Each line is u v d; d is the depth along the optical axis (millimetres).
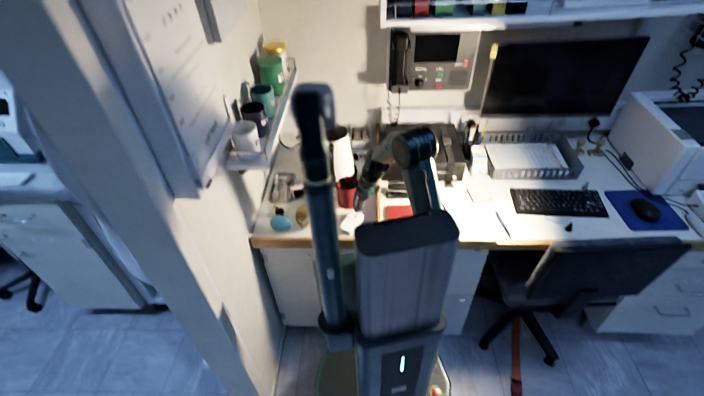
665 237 1162
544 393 1659
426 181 922
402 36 1388
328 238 708
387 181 1575
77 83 580
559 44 1350
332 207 665
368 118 1788
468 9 1259
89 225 1546
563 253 1135
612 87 1451
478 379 1711
